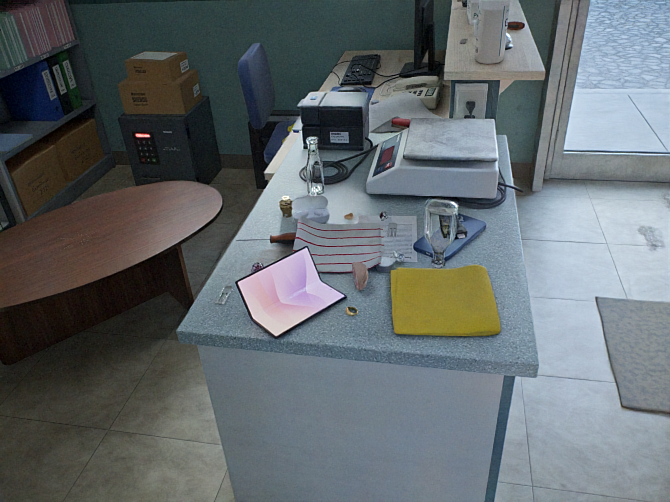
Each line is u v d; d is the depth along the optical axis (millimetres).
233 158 3625
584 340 2174
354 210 1281
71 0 3261
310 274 1046
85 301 2337
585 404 1918
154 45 3313
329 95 1564
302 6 3033
